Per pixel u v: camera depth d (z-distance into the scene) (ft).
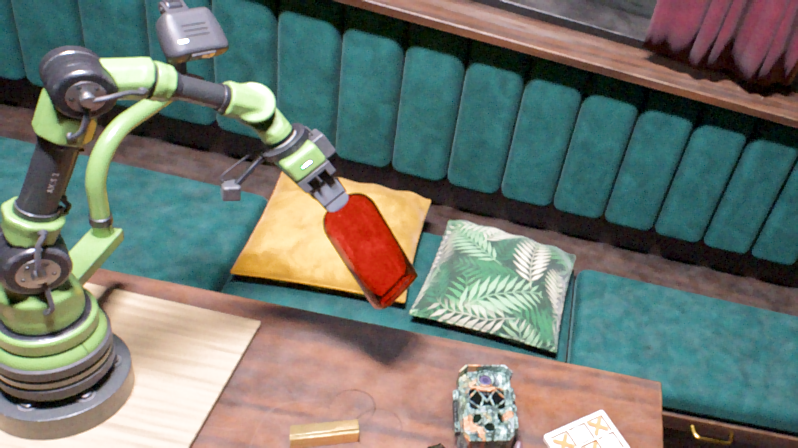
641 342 6.563
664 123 6.669
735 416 6.432
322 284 5.850
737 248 7.546
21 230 3.071
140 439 3.715
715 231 7.434
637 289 7.052
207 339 4.231
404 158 6.894
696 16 6.051
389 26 6.118
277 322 4.494
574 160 6.917
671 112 6.602
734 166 7.003
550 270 6.435
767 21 6.101
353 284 5.884
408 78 6.416
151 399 3.881
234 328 4.334
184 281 5.654
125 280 4.403
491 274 6.151
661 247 7.876
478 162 6.920
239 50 6.245
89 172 3.727
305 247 5.863
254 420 4.000
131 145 6.909
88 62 2.896
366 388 4.339
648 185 7.077
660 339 6.658
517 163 6.932
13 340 3.316
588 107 6.592
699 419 6.468
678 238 7.477
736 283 7.987
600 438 4.532
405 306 6.094
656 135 6.745
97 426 3.701
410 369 4.523
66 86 2.830
